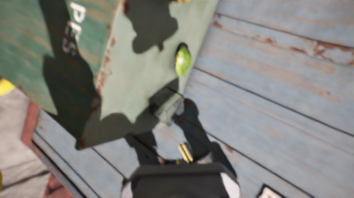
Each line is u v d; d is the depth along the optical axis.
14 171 1.498
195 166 0.214
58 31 0.509
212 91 0.721
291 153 0.604
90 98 0.441
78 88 0.477
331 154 0.558
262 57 0.635
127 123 0.573
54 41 0.519
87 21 0.453
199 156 0.616
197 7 0.602
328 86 0.555
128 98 0.528
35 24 0.557
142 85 0.551
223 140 0.706
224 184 0.190
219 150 0.708
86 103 0.464
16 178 1.536
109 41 0.408
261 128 0.643
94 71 0.447
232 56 0.681
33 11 0.557
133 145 0.912
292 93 0.597
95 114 0.462
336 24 0.545
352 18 0.533
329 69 0.553
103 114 0.482
